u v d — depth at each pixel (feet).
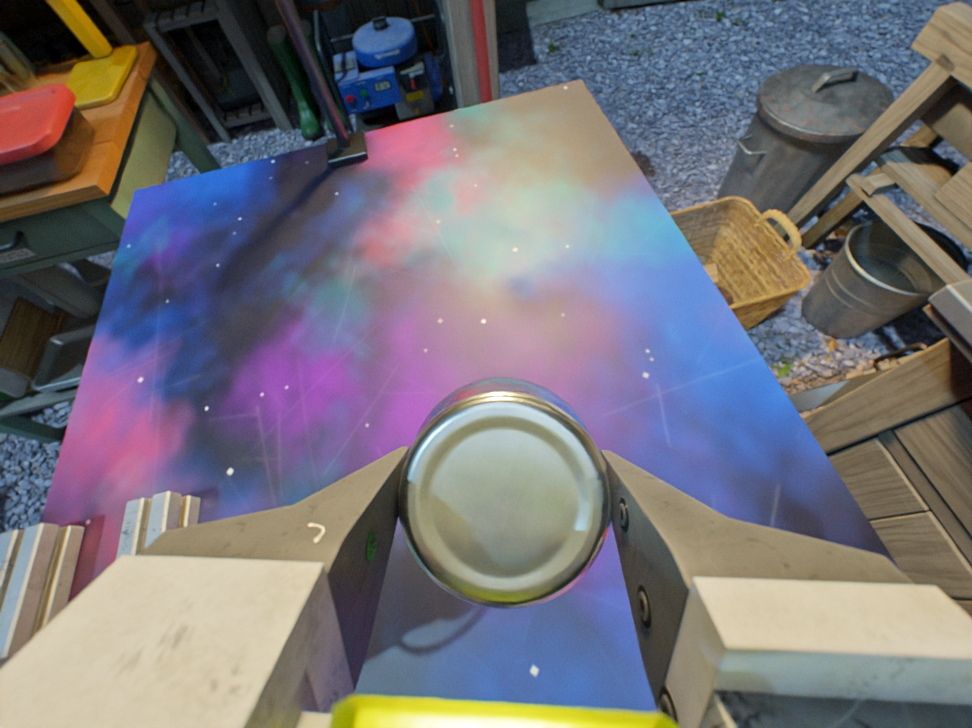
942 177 3.071
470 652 1.023
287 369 1.481
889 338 4.020
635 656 0.982
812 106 3.761
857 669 0.181
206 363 1.535
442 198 1.810
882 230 3.703
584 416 1.273
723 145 5.536
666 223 1.598
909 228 3.067
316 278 1.673
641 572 0.291
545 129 1.954
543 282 1.533
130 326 1.666
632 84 6.479
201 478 1.322
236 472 1.318
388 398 1.380
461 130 2.025
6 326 3.852
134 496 1.320
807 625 0.189
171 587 0.214
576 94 2.055
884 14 6.554
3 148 2.007
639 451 1.205
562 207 1.702
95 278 4.117
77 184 2.208
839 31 6.453
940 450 1.359
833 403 1.726
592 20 7.446
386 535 0.346
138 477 1.349
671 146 5.704
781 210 4.516
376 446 1.305
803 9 6.842
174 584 0.216
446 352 1.438
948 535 1.411
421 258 1.659
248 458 1.336
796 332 4.149
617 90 6.442
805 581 0.210
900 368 1.417
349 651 0.265
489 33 2.567
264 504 1.259
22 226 2.404
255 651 0.183
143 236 1.923
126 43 5.601
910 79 5.737
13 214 2.238
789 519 1.079
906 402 1.424
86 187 2.196
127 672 0.176
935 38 2.620
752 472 1.143
